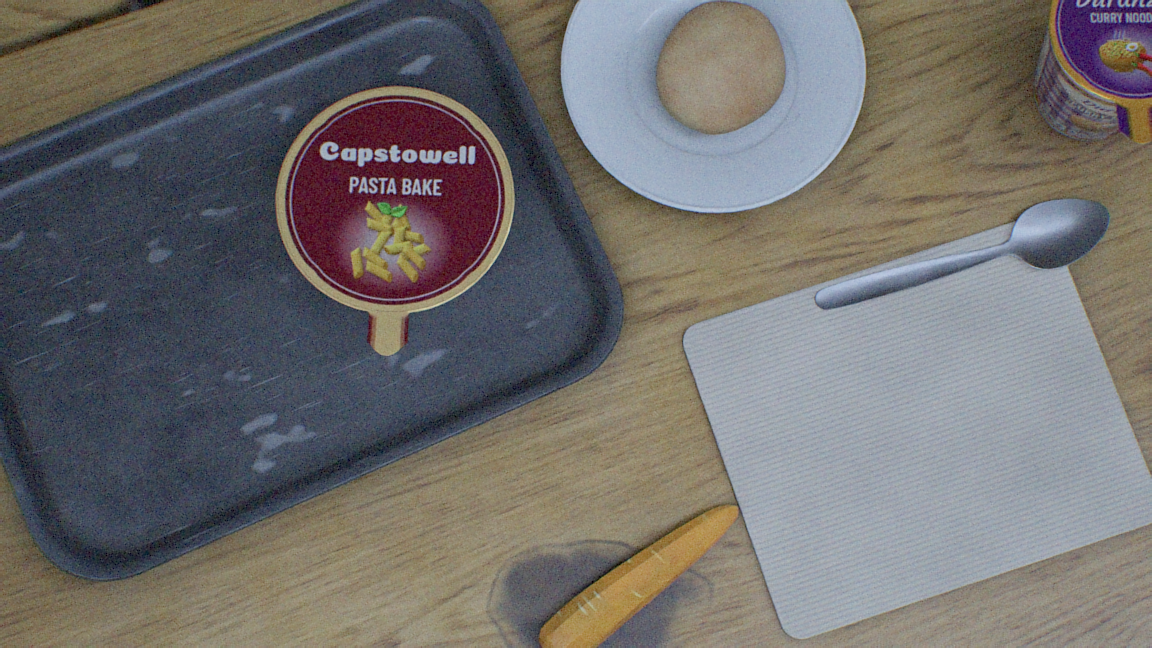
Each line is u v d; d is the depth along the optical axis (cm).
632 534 123.6
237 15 131.2
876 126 129.7
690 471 124.5
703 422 125.2
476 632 122.2
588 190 128.6
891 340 126.2
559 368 124.8
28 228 127.5
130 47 130.7
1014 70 130.6
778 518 123.6
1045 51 123.4
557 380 123.5
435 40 130.5
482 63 129.9
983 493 124.0
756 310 126.6
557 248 127.3
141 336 125.9
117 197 128.0
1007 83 130.4
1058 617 122.6
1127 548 123.6
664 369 126.0
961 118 129.9
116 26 131.0
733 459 124.4
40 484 123.1
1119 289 127.3
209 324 126.1
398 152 123.3
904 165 129.1
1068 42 119.8
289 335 126.0
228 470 124.0
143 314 126.3
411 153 123.3
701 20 127.1
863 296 126.7
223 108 129.3
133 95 127.6
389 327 120.6
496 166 123.1
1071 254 126.6
